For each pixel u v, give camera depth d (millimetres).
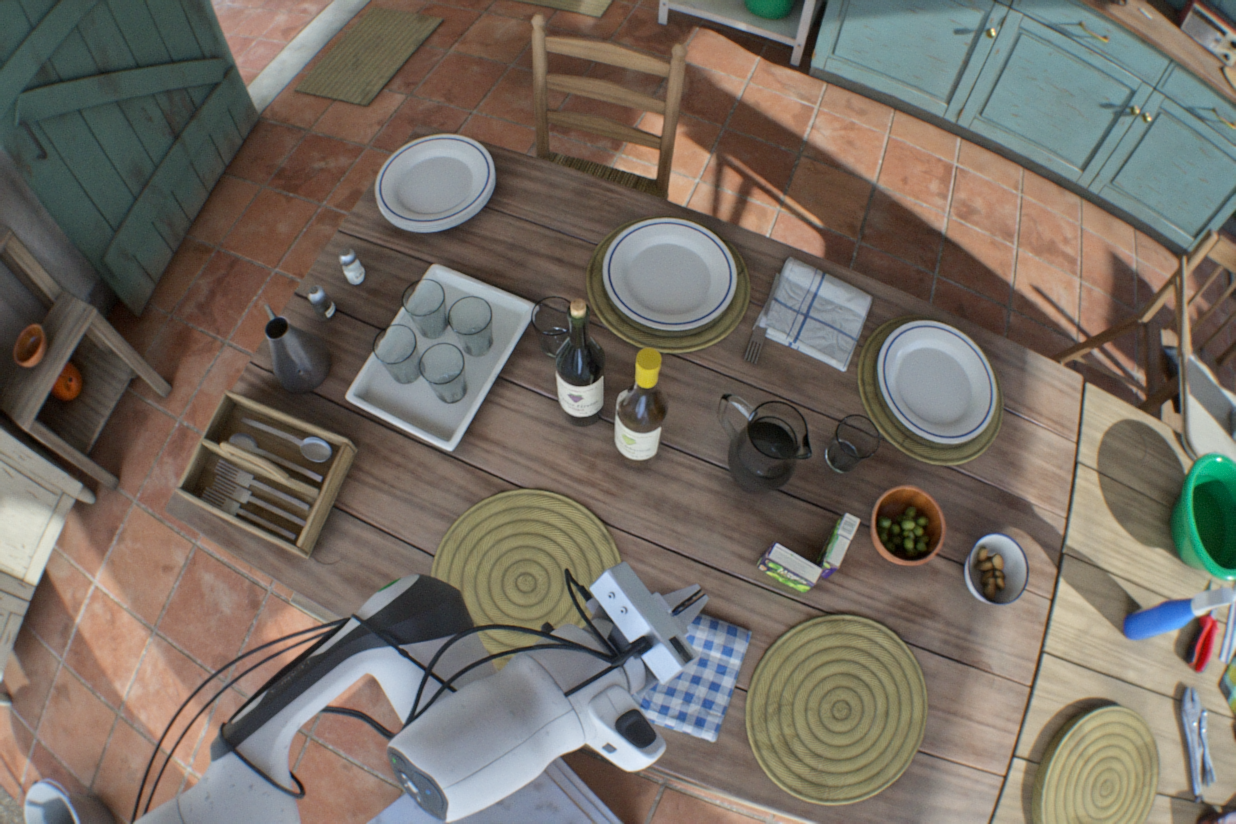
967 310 2223
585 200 1405
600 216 1389
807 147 2480
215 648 1741
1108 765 956
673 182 2387
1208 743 971
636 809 1630
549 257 1348
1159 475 1199
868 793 977
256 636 1763
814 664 1060
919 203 2402
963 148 2532
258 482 1140
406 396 1225
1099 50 1851
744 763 1005
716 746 1015
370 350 1263
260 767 478
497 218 1383
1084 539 1147
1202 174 1976
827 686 1046
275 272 2224
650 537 1143
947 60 2234
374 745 1669
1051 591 1109
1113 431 1235
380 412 1189
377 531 1134
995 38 2063
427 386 1233
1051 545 1143
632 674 554
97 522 1861
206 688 1695
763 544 1142
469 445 1197
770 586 1115
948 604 1103
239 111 2355
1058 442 1223
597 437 1208
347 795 1611
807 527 1154
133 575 1805
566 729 510
